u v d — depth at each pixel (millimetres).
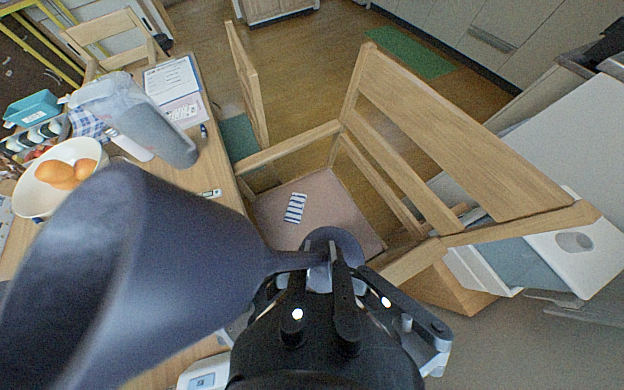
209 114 499
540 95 710
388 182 1125
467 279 435
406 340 73
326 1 2436
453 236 333
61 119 535
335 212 614
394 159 401
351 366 59
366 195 1098
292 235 590
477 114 1321
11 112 528
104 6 1533
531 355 292
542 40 1090
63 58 1572
